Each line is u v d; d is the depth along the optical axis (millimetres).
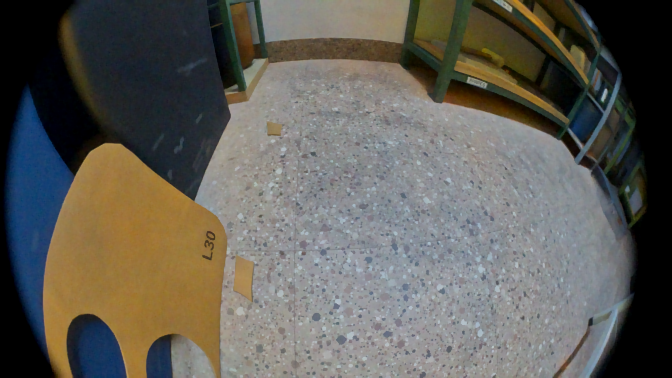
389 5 486
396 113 458
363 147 383
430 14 487
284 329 211
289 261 262
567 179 366
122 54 93
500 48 515
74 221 69
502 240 266
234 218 297
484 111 524
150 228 157
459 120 465
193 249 209
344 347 199
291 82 560
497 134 448
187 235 205
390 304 228
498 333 180
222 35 358
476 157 380
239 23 429
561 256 224
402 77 608
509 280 224
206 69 293
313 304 230
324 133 407
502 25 402
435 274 246
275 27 567
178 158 259
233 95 477
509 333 174
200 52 255
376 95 510
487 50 465
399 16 523
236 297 231
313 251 270
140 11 81
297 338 206
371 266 257
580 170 417
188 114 270
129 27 81
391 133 411
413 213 301
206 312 194
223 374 168
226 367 175
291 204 311
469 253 259
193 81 262
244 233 284
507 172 359
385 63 692
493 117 509
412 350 191
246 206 310
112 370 57
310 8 510
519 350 150
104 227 102
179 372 156
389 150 380
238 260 256
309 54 675
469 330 194
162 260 161
